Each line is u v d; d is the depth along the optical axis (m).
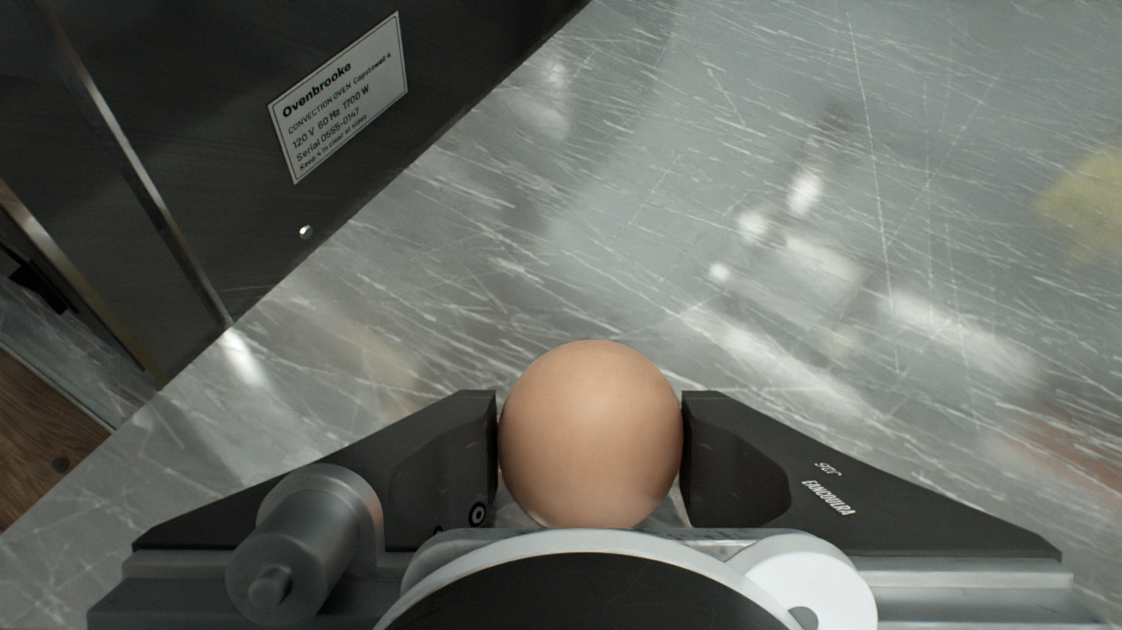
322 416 0.198
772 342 0.224
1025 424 0.216
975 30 0.322
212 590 0.095
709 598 0.065
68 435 1.091
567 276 0.230
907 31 0.317
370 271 0.225
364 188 0.406
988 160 0.277
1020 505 0.202
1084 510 0.203
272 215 0.350
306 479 0.095
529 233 0.238
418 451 0.137
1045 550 0.098
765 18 0.313
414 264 0.227
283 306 0.215
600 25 0.300
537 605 0.060
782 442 0.140
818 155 0.270
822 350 0.224
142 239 0.289
